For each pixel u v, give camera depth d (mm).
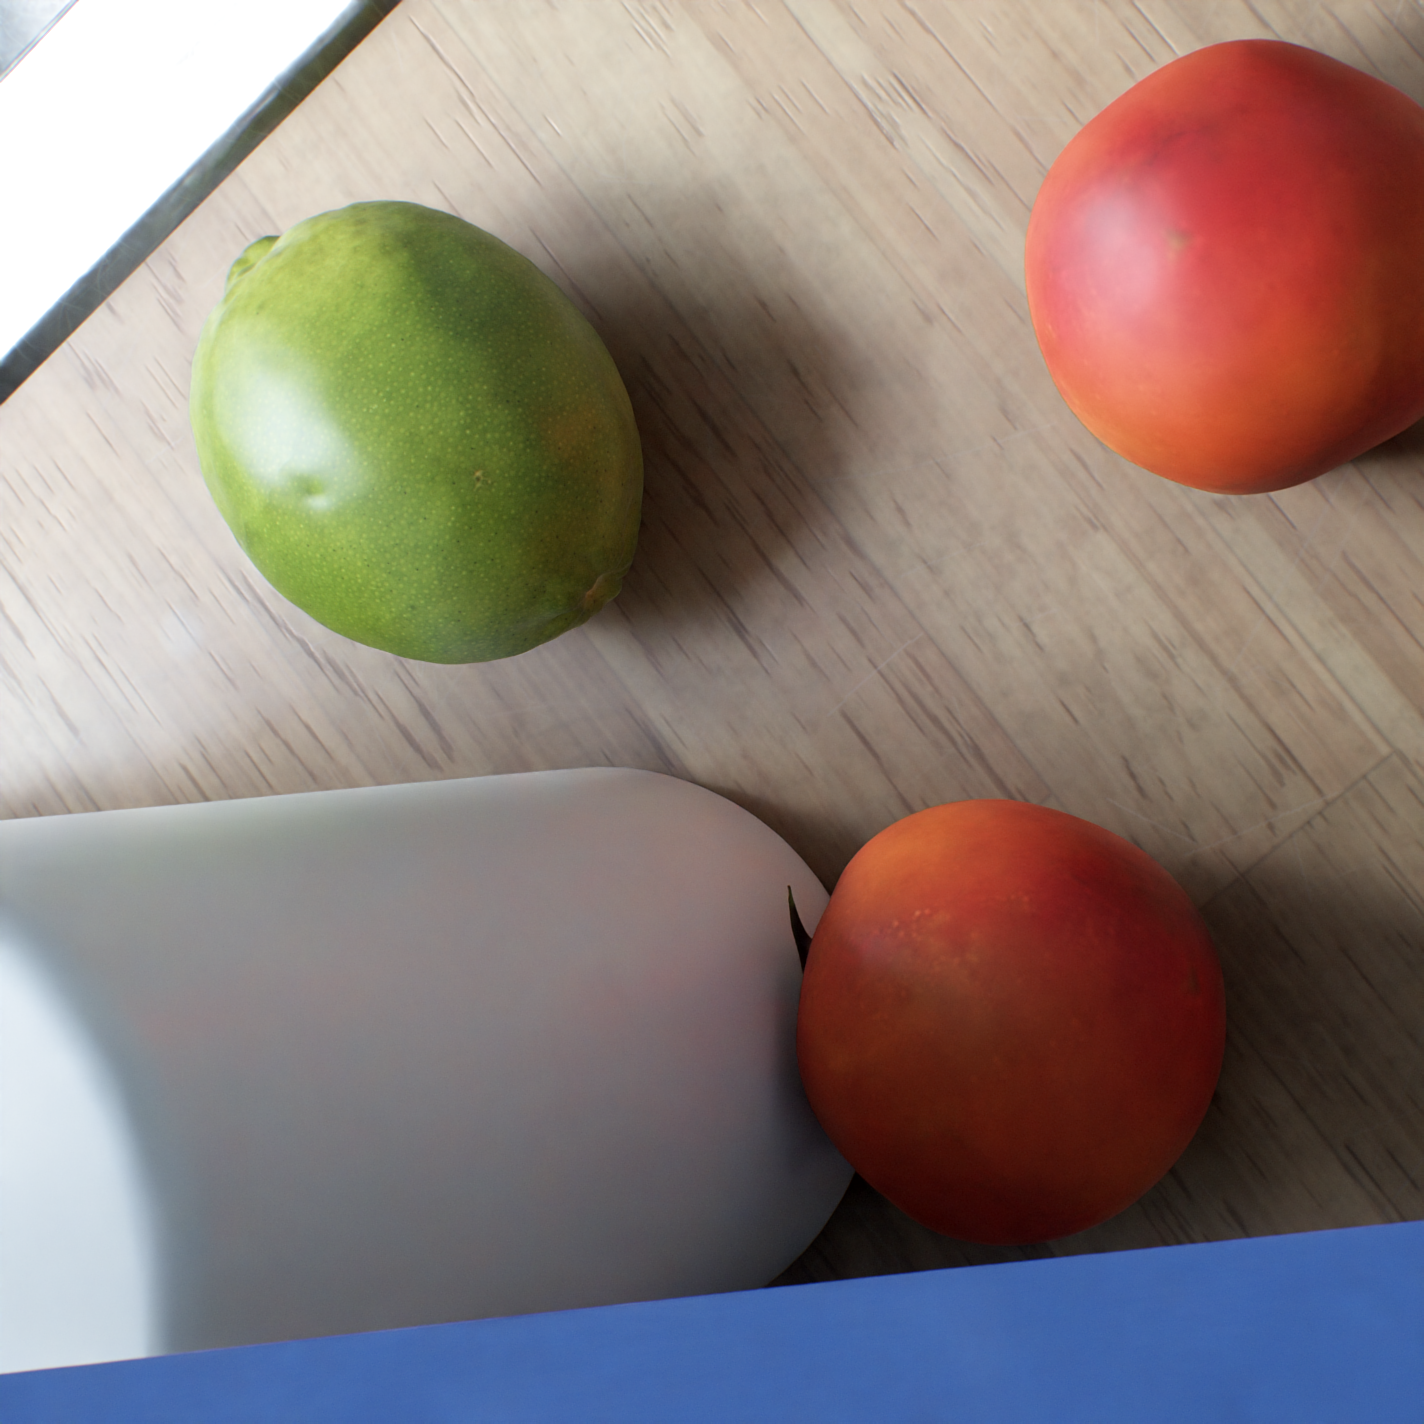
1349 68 418
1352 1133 448
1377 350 405
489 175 493
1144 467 428
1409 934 445
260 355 445
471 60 494
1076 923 414
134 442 516
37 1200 296
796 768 477
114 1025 300
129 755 517
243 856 349
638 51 484
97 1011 300
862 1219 474
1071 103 461
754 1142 424
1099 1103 412
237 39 504
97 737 519
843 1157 460
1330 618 448
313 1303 317
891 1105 415
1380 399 411
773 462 477
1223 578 454
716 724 481
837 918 425
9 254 520
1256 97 406
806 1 475
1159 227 403
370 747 502
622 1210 386
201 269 511
